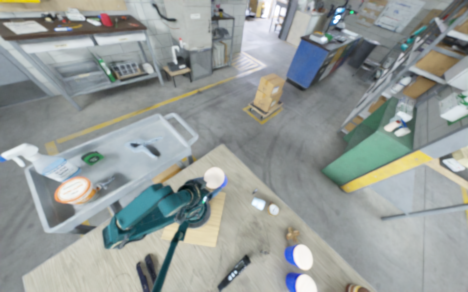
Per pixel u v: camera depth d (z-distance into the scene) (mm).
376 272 1401
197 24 2174
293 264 635
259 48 4411
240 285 612
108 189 759
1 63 1586
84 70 2071
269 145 2142
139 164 866
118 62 2283
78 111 1935
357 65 4746
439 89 1556
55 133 1697
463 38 1318
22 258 1074
